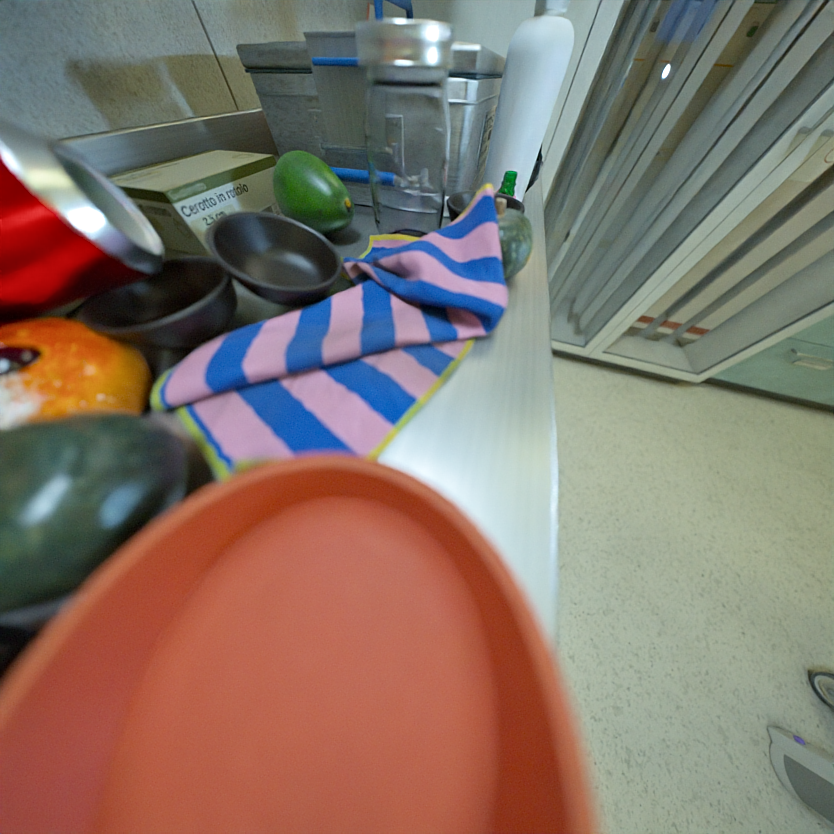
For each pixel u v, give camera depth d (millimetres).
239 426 122
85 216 97
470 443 120
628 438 1088
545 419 129
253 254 168
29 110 193
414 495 78
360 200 301
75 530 62
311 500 95
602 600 750
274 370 128
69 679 54
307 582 81
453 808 55
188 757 58
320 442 114
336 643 72
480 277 163
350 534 89
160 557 68
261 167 240
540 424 127
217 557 82
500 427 126
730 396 1243
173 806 54
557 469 1000
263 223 164
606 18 469
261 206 253
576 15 478
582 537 855
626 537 855
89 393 101
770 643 689
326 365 145
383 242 223
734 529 872
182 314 122
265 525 90
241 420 123
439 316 170
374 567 84
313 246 183
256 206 248
